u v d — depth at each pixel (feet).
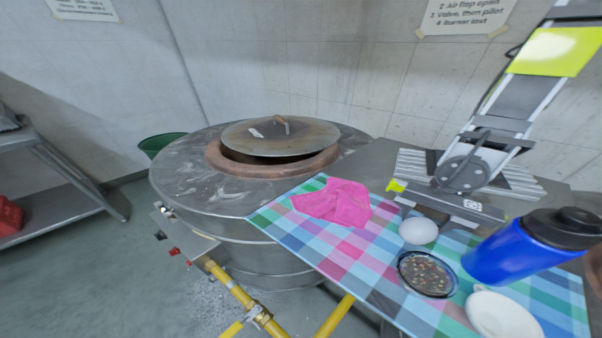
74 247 4.293
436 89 2.415
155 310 3.299
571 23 0.873
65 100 4.445
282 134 2.594
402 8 2.174
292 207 1.665
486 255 1.056
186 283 3.663
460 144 1.009
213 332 3.052
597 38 0.827
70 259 4.059
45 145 4.405
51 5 3.716
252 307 1.724
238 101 5.101
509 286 1.134
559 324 0.984
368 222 1.529
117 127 5.326
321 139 2.513
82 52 4.265
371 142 2.719
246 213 1.629
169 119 6.100
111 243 4.377
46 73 4.080
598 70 1.662
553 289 1.121
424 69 2.372
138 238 4.487
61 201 4.497
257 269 2.480
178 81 5.755
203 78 5.473
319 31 2.853
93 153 5.256
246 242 1.904
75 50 4.187
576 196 1.805
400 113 2.837
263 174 1.980
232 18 3.662
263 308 1.727
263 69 3.935
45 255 4.134
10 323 3.147
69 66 4.240
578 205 1.707
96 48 4.371
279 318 3.205
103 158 5.459
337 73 3.057
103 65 4.573
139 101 5.367
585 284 1.149
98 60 4.481
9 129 3.296
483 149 0.961
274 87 4.040
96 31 4.251
